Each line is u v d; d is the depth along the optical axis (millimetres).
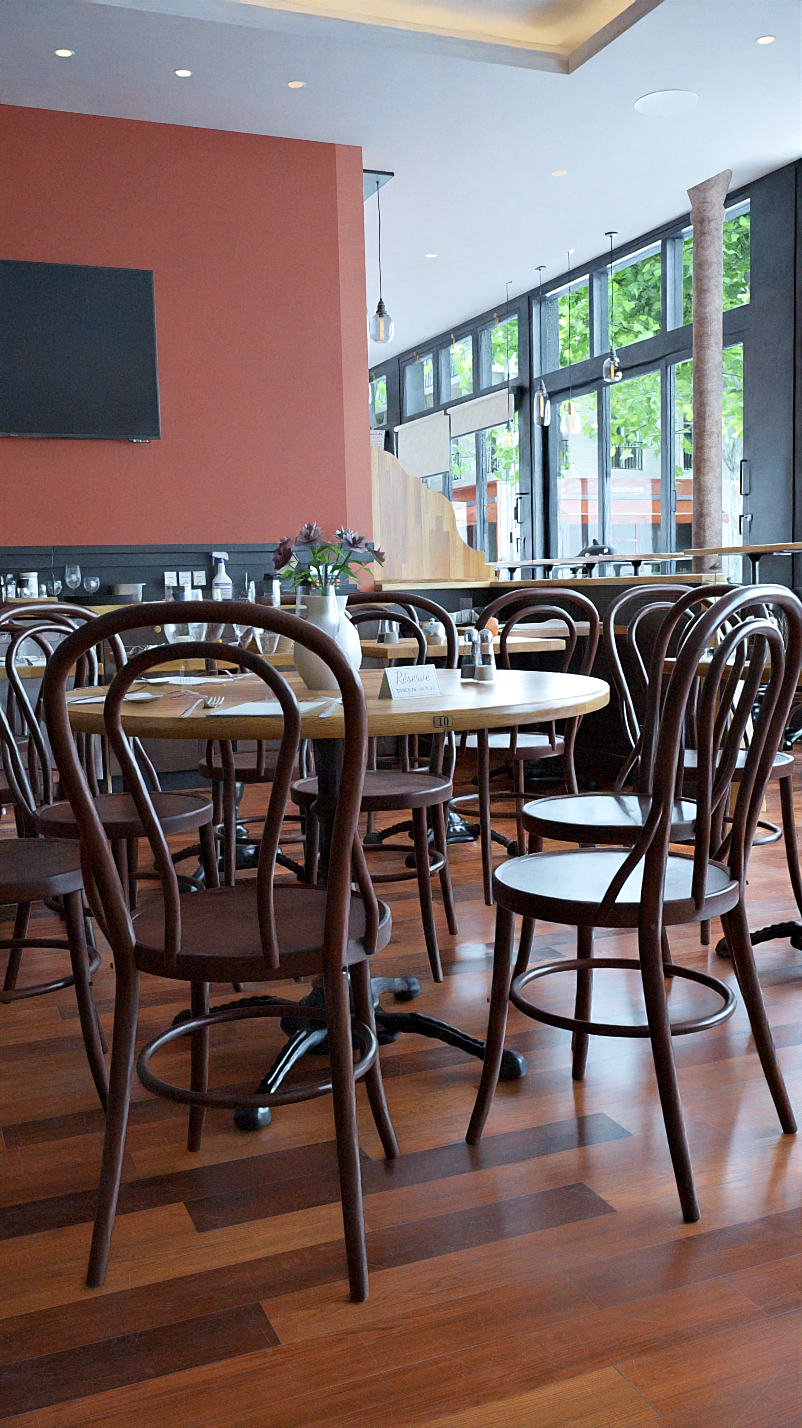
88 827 1657
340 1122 1664
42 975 3085
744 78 5766
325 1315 1607
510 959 2051
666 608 3561
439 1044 2549
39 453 6042
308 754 3425
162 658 1559
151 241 6153
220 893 2012
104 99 5814
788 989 2833
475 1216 1849
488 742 3686
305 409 6533
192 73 5541
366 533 6727
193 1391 1460
